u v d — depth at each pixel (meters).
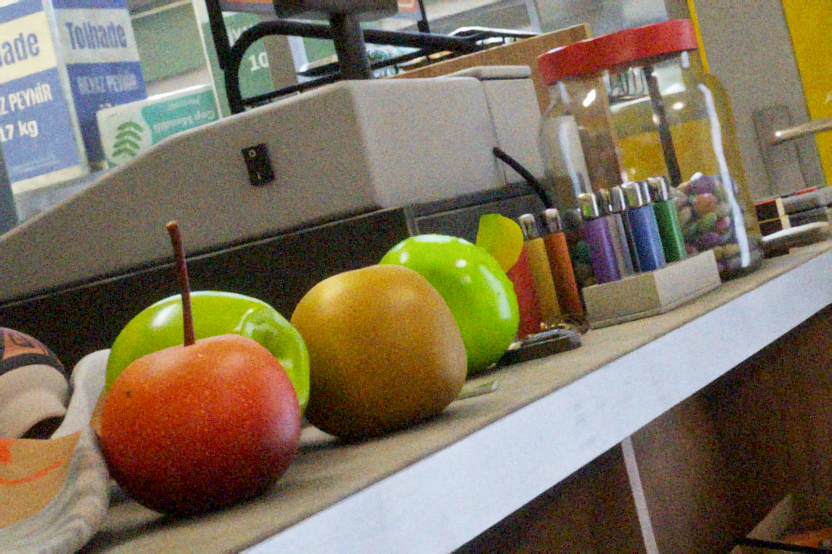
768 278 1.381
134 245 1.400
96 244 1.408
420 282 0.889
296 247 1.354
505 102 1.629
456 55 2.117
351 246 1.343
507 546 1.076
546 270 1.345
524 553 1.074
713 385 1.857
